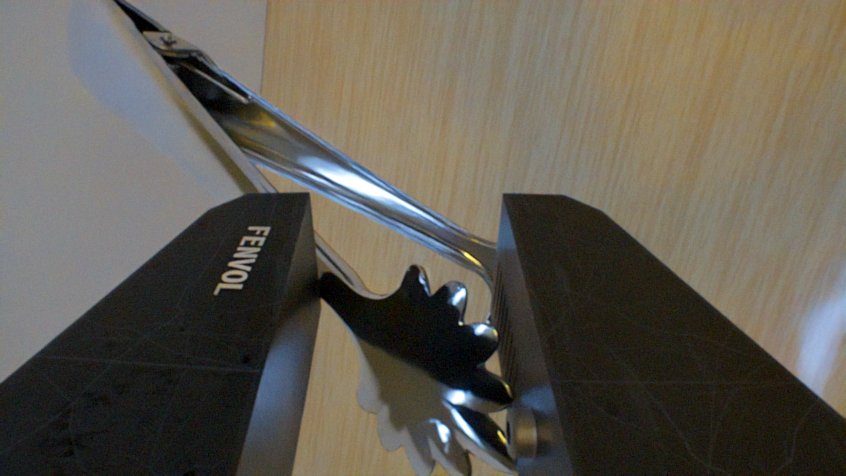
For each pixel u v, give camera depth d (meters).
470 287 0.519
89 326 0.073
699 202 0.371
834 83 0.315
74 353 0.069
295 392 0.086
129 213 0.692
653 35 0.382
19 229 0.624
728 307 0.365
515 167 0.471
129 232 0.699
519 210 0.094
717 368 0.068
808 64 0.323
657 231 0.392
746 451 0.059
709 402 0.064
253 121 0.164
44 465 0.057
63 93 0.609
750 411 0.063
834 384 0.329
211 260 0.083
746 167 0.350
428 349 0.092
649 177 0.393
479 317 0.515
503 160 0.479
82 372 0.067
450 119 0.517
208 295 0.077
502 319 0.097
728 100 0.353
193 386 0.065
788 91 0.331
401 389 0.097
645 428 0.061
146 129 0.151
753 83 0.343
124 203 0.684
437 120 0.529
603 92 0.411
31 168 0.613
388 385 0.099
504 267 0.097
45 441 0.059
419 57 0.538
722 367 0.068
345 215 0.643
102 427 0.061
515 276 0.087
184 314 0.074
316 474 0.740
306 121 0.681
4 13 0.558
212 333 0.072
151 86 0.147
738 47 0.347
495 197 0.489
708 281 0.372
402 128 0.563
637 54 0.391
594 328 0.073
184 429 0.060
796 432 0.061
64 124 0.619
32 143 0.606
